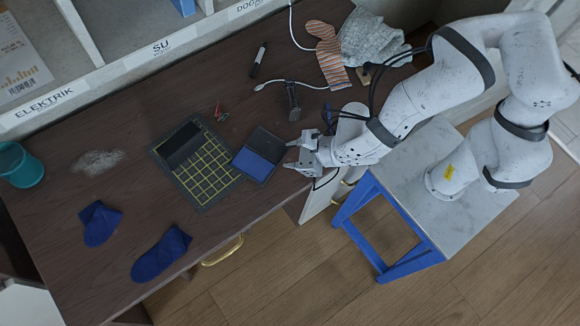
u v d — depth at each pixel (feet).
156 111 3.679
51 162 3.411
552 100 2.148
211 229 3.308
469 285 5.807
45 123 3.556
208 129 3.640
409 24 6.944
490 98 6.287
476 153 3.112
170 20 2.522
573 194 6.516
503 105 2.704
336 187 4.982
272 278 5.612
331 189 4.873
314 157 3.197
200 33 2.636
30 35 2.392
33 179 3.332
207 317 5.348
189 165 3.492
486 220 3.845
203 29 2.623
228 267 5.618
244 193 3.450
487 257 5.990
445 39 2.290
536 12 2.263
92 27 2.452
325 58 4.023
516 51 2.237
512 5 3.629
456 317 5.620
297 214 5.470
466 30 2.279
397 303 5.625
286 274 5.649
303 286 5.606
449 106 2.377
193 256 3.213
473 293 5.768
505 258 6.008
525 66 2.178
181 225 3.299
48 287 3.035
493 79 2.226
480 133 3.091
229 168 3.513
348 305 5.559
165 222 3.298
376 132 2.560
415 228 3.876
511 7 3.646
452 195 3.879
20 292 3.210
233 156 3.500
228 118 3.714
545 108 2.255
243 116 3.735
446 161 3.605
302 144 3.033
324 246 5.846
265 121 3.735
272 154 3.595
